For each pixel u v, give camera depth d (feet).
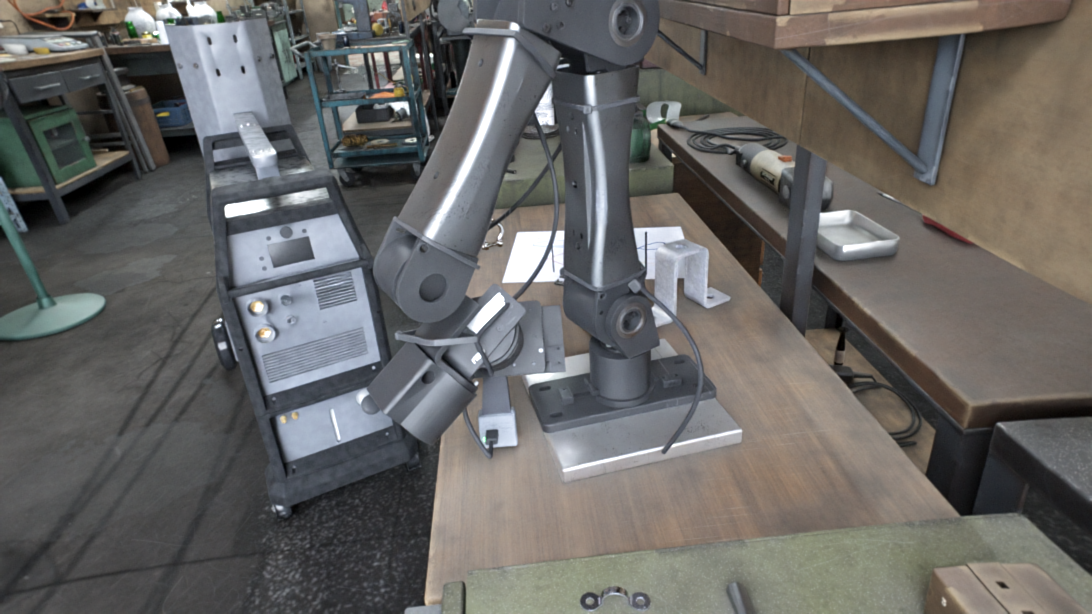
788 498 1.893
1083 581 1.449
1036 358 2.156
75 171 13.568
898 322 2.408
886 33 1.357
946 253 2.900
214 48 6.066
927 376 2.161
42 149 12.738
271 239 4.689
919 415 5.177
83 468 6.287
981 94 1.605
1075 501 1.674
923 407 6.258
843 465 1.998
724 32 1.630
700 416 2.161
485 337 1.789
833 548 1.532
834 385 2.360
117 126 16.095
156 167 16.724
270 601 4.786
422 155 13.903
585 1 1.553
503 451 2.150
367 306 5.146
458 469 2.089
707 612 1.405
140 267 10.745
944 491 2.155
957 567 1.320
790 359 2.524
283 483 5.247
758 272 6.528
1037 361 2.141
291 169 5.764
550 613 1.427
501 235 3.701
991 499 1.951
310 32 31.691
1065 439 1.818
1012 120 1.519
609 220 1.874
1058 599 1.266
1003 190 1.562
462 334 1.781
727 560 1.520
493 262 3.546
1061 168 1.407
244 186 4.396
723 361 2.539
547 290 3.193
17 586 5.166
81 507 5.819
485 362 1.771
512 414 2.069
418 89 14.252
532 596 1.468
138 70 16.981
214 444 6.466
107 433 6.751
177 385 7.473
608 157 1.795
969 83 1.641
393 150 13.914
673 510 1.879
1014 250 1.546
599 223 1.870
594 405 2.194
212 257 10.936
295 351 5.012
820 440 2.104
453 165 1.584
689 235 3.704
